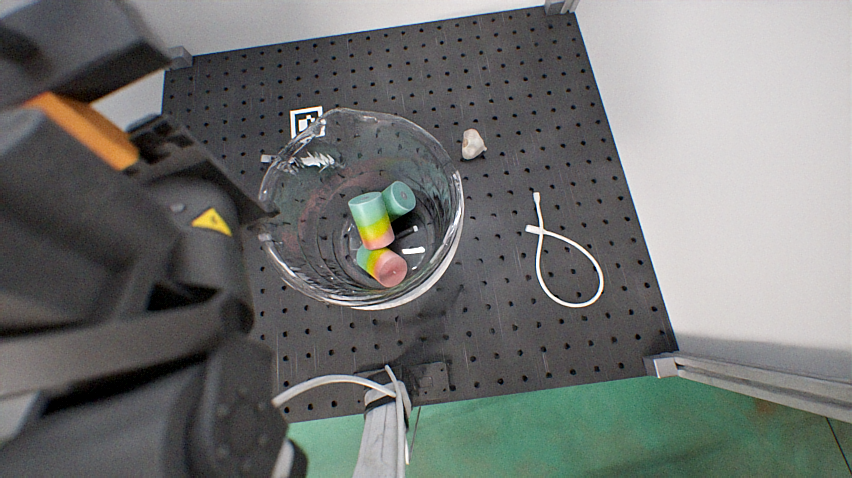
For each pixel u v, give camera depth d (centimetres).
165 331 10.5
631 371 61.6
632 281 65.7
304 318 66.7
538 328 64.3
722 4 44.7
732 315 49.8
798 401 38.5
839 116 34.1
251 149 77.0
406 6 78.9
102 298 10.2
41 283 8.7
